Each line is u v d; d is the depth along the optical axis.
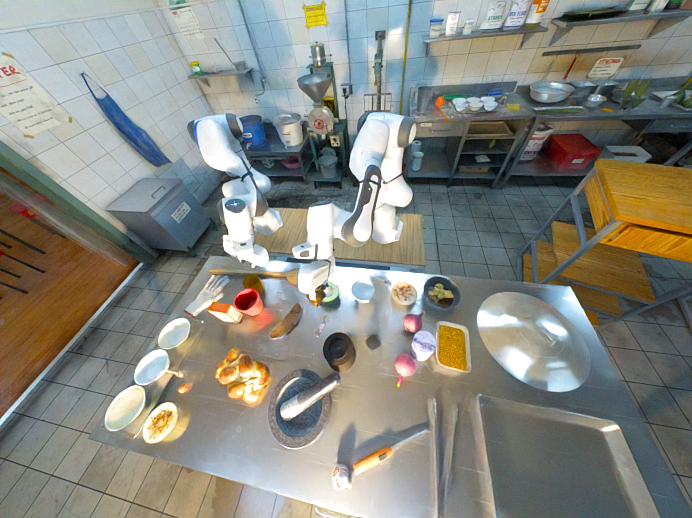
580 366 0.756
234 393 0.770
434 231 2.279
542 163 2.488
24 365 1.789
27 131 1.509
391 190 0.999
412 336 0.893
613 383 0.737
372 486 0.641
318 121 2.387
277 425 0.669
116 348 1.805
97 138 1.873
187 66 2.646
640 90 1.830
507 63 2.195
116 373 1.679
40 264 2.531
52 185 1.628
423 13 2.026
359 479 0.652
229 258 1.255
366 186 0.662
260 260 0.889
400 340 0.888
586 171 2.328
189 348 0.949
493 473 0.634
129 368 1.694
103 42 1.875
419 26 2.095
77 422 1.499
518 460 0.645
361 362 0.850
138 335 1.860
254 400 0.782
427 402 0.752
